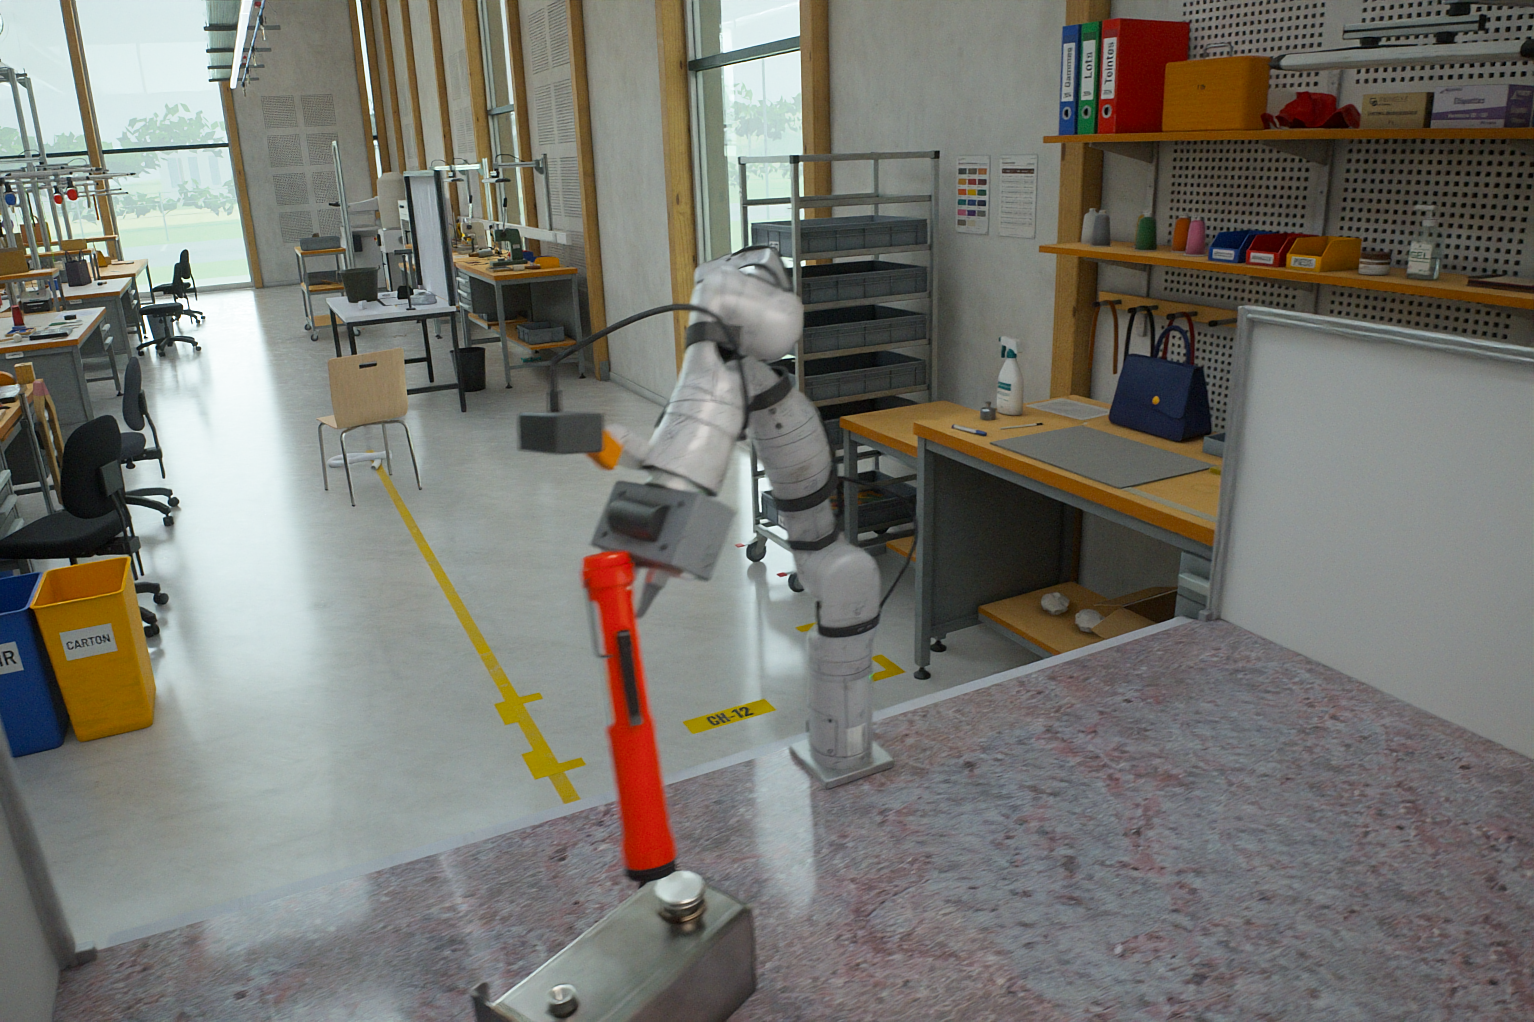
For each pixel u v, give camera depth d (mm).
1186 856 1308
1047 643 3318
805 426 1326
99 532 3915
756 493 4572
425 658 3849
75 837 2830
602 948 1032
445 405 7878
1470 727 1547
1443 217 2487
